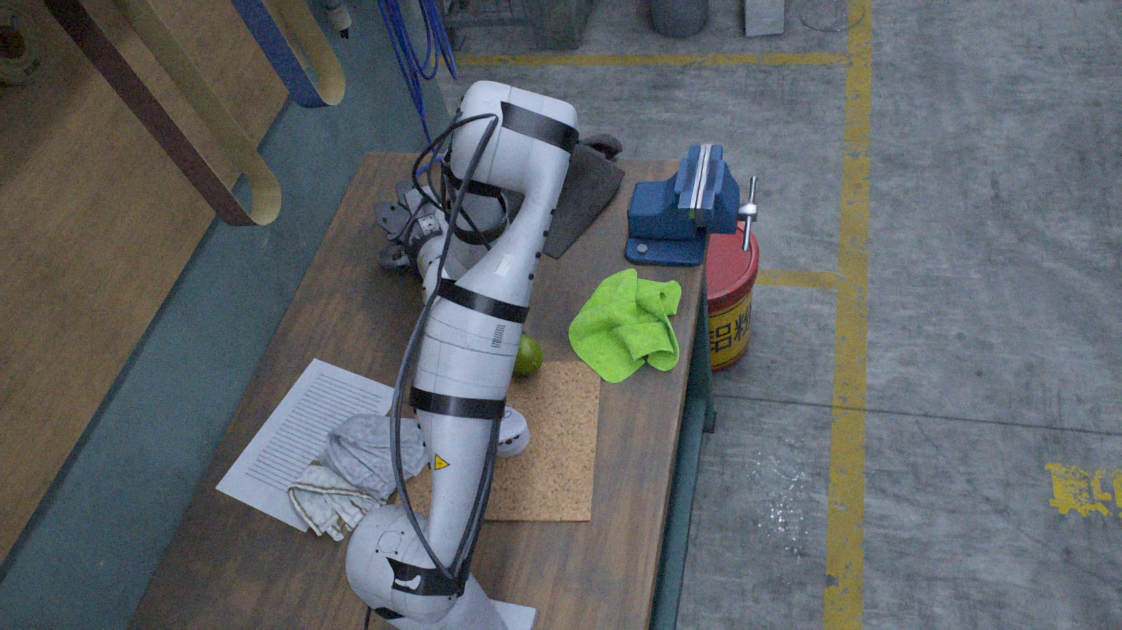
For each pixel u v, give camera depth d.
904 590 1.844
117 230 1.092
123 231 1.101
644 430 1.229
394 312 1.446
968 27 2.923
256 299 1.415
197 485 1.307
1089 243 2.306
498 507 1.189
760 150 2.731
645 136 2.863
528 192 0.790
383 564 0.800
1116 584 1.782
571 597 1.099
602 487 1.186
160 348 1.209
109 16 1.055
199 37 1.211
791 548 1.940
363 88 1.702
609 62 3.140
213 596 1.184
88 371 1.063
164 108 1.054
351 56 1.649
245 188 1.366
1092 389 2.051
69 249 1.022
